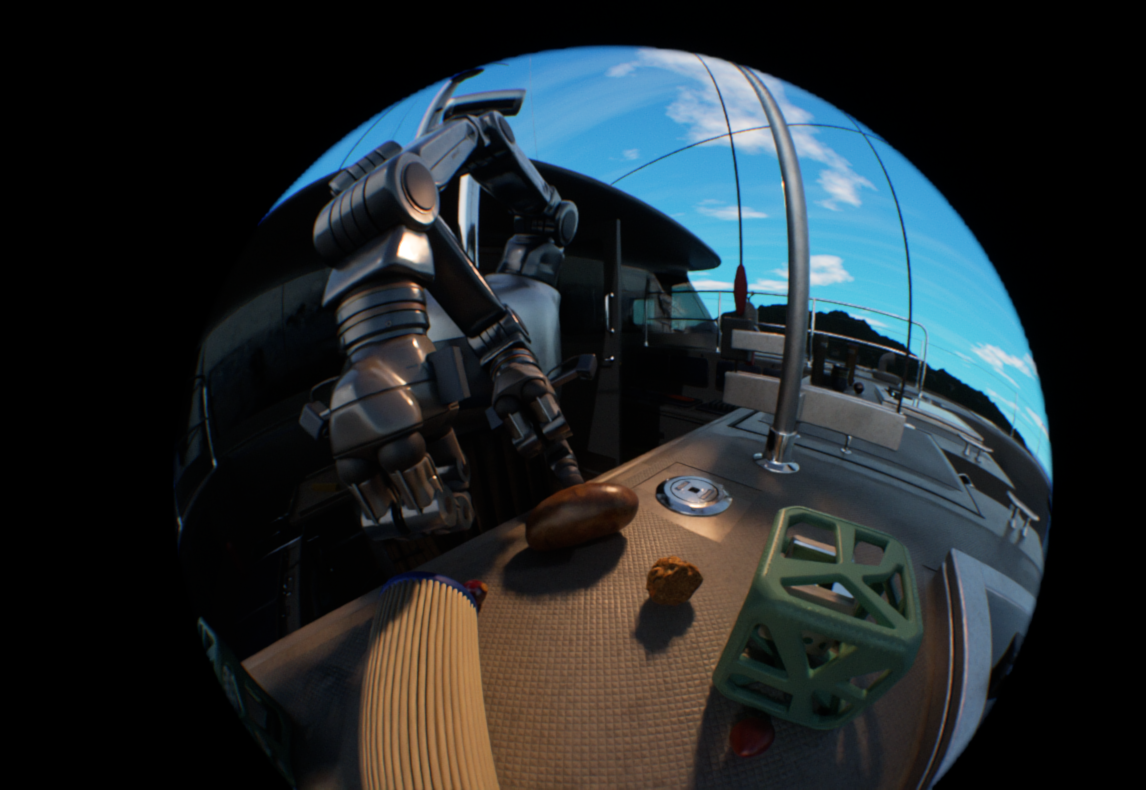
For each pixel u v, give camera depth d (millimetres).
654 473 406
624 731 134
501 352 324
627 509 262
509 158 251
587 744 127
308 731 81
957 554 161
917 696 103
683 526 303
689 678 162
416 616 127
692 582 210
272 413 1038
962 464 506
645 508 334
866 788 64
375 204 80
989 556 182
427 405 143
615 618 206
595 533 260
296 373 1097
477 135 151
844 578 113
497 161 251
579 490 256
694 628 196
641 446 2946
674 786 104
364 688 90
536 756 119
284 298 797
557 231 491
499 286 458
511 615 206
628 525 305
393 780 54
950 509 294
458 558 261
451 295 281
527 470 659
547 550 259
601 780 109
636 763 117
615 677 165
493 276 489
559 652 181
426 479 138
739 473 404
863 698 90
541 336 515
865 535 139
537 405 276
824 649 133
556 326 538
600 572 248
